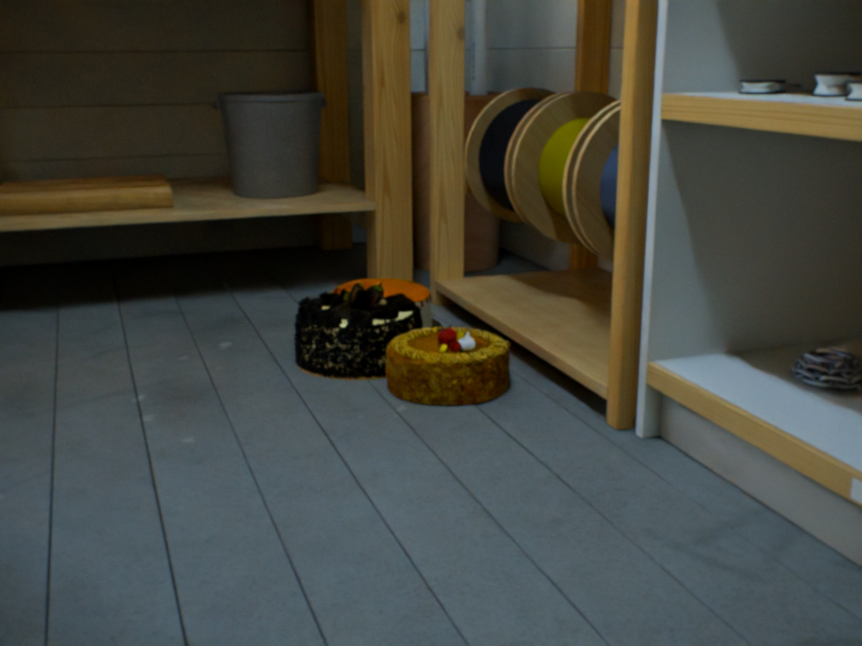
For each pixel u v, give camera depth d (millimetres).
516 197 1955
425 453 1439
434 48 2117
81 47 2648
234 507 1272
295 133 2357
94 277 2579
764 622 1010
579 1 2218
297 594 1067
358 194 2591
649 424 1485
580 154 1694
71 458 1429
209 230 2869
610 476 1358
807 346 1525
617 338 1488
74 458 1429
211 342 1996
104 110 2706
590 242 1740
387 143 2304
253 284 2490
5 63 2599
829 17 1407
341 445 1470
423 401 1631
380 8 2220
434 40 2113
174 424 1557
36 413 1609
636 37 1363
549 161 1903
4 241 2698
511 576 1101
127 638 990
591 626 1006
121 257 2808
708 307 1466
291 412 1607
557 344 1755
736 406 1271
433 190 2205
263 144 2345
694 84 1364
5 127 2637
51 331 2082
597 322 1895
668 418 1469
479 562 1132
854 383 1319
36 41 2609
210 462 1412
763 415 1240
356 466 1395
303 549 1164
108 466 1401
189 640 985
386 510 1261
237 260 2777
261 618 1023
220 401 1669
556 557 1142
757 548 1160
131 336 2041
